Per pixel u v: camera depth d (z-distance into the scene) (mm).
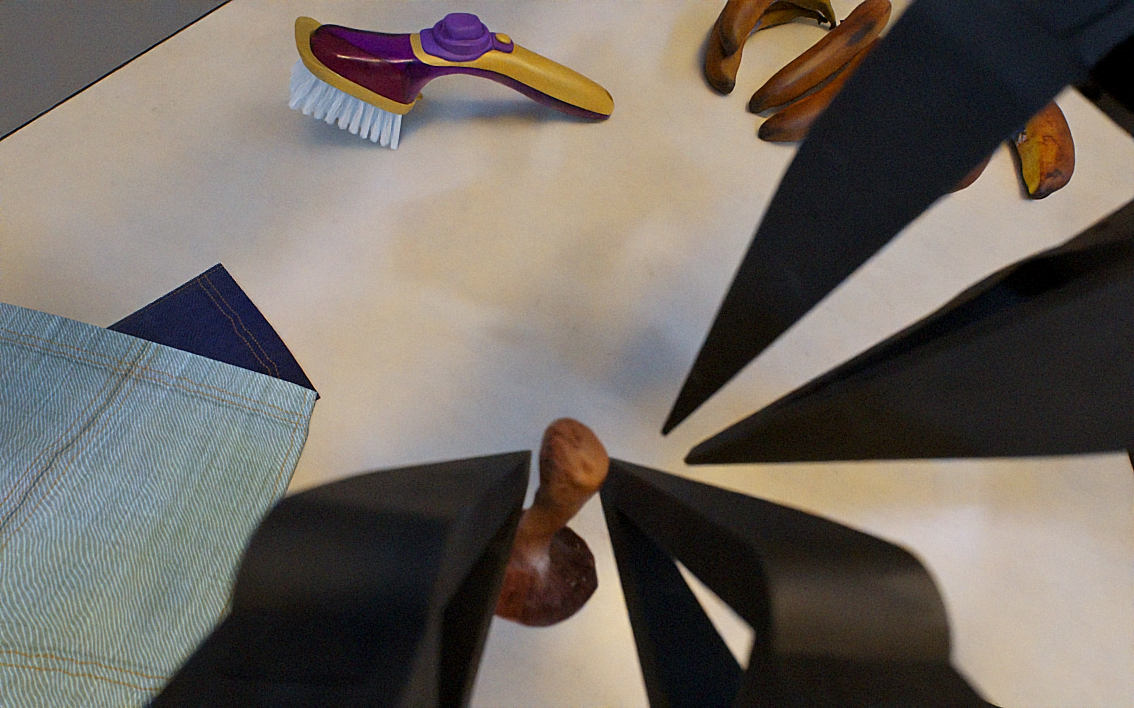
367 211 348
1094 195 407
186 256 323
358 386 297
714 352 83
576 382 309
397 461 282
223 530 257
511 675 245
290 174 356
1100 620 276
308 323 311
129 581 244
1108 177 417
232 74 390
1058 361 54
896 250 369
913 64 53
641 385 311
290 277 323
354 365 302
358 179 358
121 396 279
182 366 288
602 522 277
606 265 345
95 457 261
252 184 350
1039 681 261
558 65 353
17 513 243
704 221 367
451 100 396
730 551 54
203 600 244
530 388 305
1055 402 55
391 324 315
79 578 239
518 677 245
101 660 230
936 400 63
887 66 55
